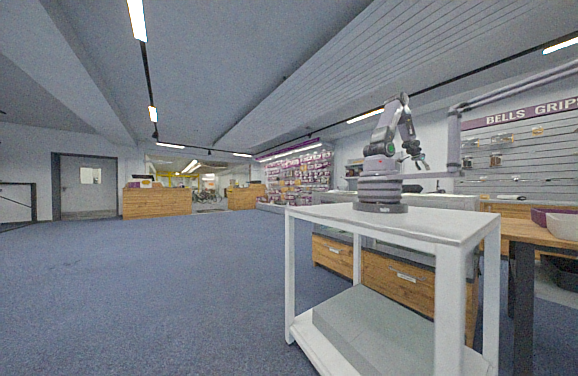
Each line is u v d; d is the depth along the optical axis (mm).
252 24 1311
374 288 1074
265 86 2110
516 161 1805
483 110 2010
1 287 1217
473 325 787
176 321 906
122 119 2870
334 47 1333
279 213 4579
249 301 1065
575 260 725
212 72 1854
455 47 1334
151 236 2502
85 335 820
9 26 1130
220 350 744
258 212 4968
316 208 738
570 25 1320
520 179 1793
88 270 1468
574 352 734
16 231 2797
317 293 1146
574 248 523
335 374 553
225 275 1383
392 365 514
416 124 2546
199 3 1162
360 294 857
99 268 1505
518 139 1794
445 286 297
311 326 745
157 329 854
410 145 800
